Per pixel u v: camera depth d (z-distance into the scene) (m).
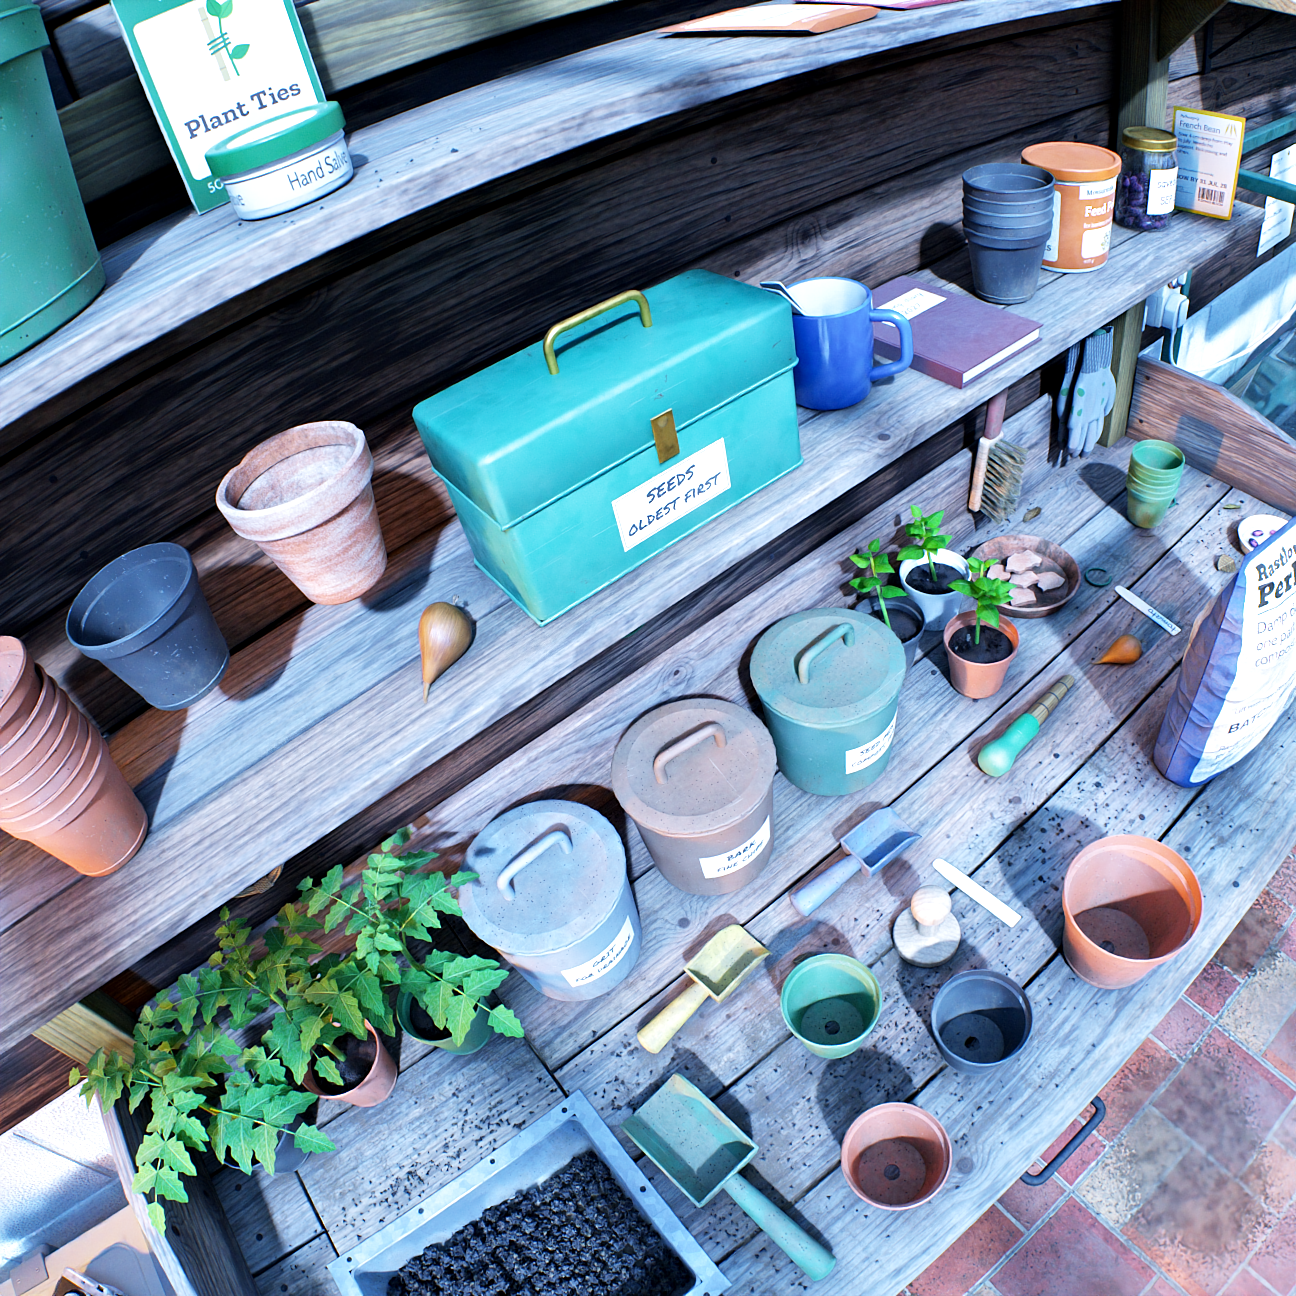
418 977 0.742
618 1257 0.760
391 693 0.612
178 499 0.603
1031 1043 0.769
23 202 0.317
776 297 0.612
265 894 0.848
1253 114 1.250
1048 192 0.751
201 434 0.590
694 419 0.609
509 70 0.579
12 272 0.326
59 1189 0.861
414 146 0.445
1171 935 0.756
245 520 0.485
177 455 0.587
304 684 0.635
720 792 0.851
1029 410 1.199
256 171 0.379
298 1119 0.797
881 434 0.720
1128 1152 1.387
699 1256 0.693
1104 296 0.831
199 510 0.618
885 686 0.901
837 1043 0.808
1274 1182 1.270
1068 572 1.160
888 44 0.517
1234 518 1.189
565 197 0.664
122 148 0.432
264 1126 0.670
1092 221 0.827
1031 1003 0.796
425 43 0.503
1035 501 1.289
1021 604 1.134
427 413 0.583
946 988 0.760
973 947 0.849
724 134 0.714
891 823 0.953
